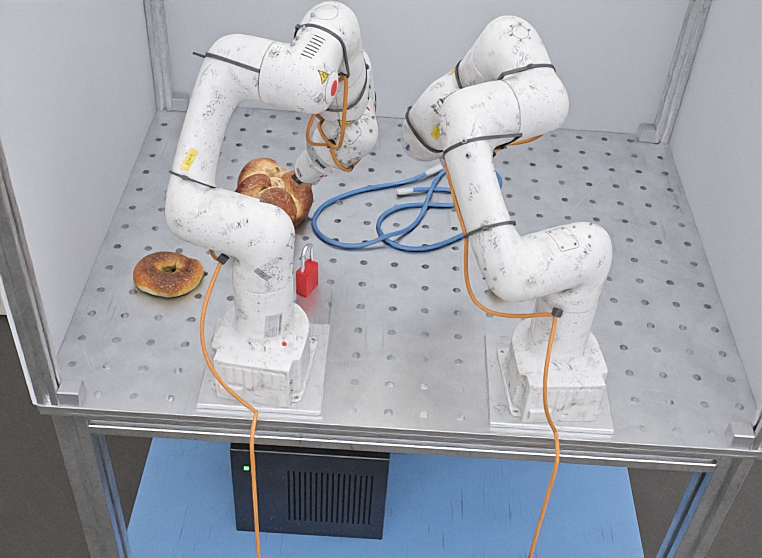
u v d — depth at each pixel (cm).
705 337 147.1
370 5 173.5
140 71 172.4
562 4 172.1
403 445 134.6
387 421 131.1
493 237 113.9
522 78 118.7
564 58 179.2
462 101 115.5
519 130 118.4
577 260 116.4
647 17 173.1
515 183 174.9
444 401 134.4
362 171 175.0
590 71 180.9
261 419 130.2
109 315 143.5
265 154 177.3
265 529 181.0
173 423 133.0
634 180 177.7
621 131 189.5
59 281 135.7
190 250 155.7
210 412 130.5
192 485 189.0
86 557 203.4
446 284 153.0
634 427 132.8
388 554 179.8
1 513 210.3
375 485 170.4
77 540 206.3
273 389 128.7
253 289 122.0
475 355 141.5
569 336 125.6
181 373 135.6
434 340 143.3
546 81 119.0
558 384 126.7
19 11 114.7
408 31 176.7
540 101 117.9
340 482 170.2
